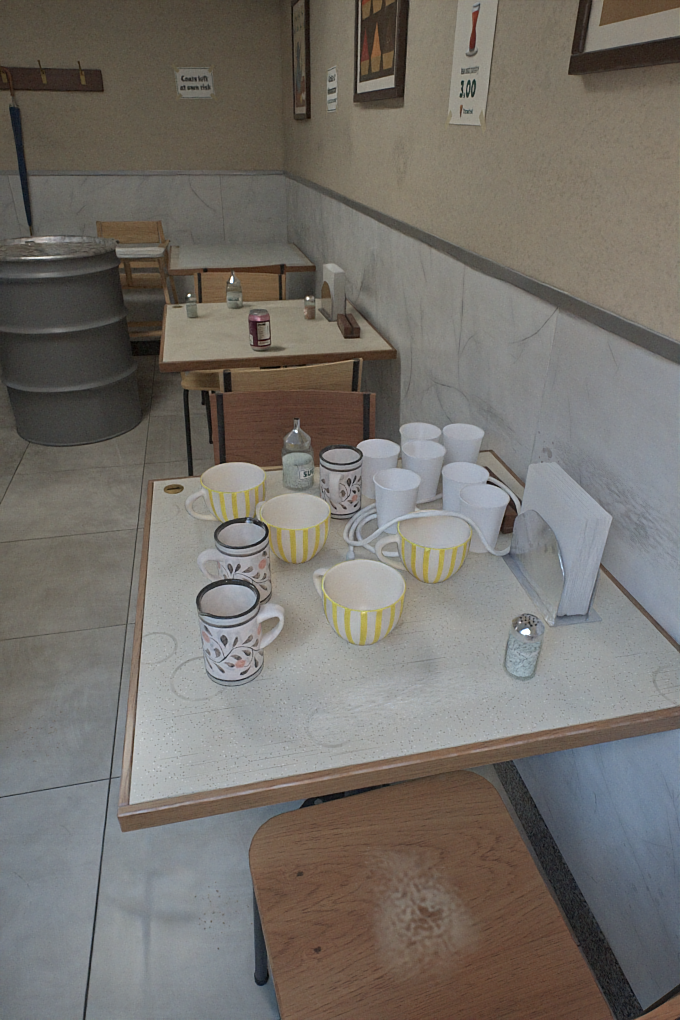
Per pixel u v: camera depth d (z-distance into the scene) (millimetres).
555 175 1057
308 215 3298
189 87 3612
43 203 3747
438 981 774
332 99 2522
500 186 1246
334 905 848
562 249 1058
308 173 3184
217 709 752
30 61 3409
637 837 1016
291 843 921
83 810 1447
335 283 2195
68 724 1654
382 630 810
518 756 728
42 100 3503
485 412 1418
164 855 1360
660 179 824
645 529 922
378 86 1886
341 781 682
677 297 815
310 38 2824
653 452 889
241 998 1139
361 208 2239
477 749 708
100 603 2073
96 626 1978
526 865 897
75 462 2934
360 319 2285
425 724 736
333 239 2771
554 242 1080
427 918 835
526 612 909
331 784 681
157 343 4279
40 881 1310
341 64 2343
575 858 1219
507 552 1021
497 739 720
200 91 3632
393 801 980
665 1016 454
